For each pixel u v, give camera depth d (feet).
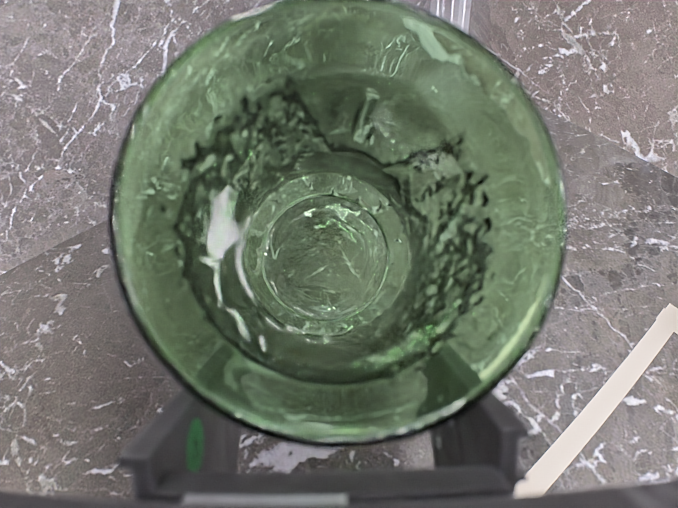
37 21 1.195
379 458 1.076
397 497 0.214
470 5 2.059
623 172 1.727
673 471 0.996
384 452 1.085
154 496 0.213
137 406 1.187
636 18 1.532
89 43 1.318
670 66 1.520
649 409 1.105
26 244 1.530
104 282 1.479
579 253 1.465
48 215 1.528
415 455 1.076
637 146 1.773
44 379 1.247
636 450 1.040
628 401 1.125
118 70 1.419
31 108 1.313
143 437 0.233
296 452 1.095
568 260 1.448
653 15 1.479
